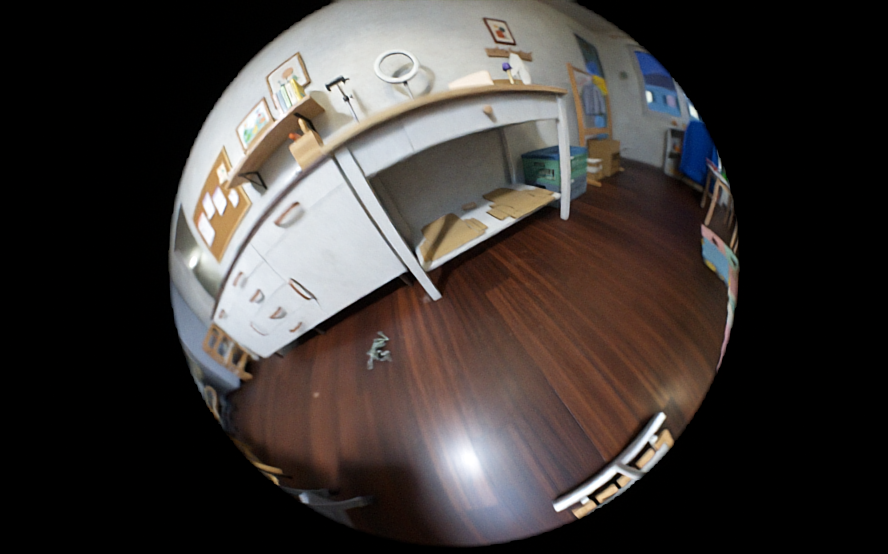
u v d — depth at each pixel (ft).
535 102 1.349
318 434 1.034
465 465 0.751
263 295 1.543
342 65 1.091
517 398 1.179
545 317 1.720
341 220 1.721
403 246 1.861
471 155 3.257
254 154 0.960
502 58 1.839
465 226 2.816
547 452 0.629
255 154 0.985
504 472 0.600
